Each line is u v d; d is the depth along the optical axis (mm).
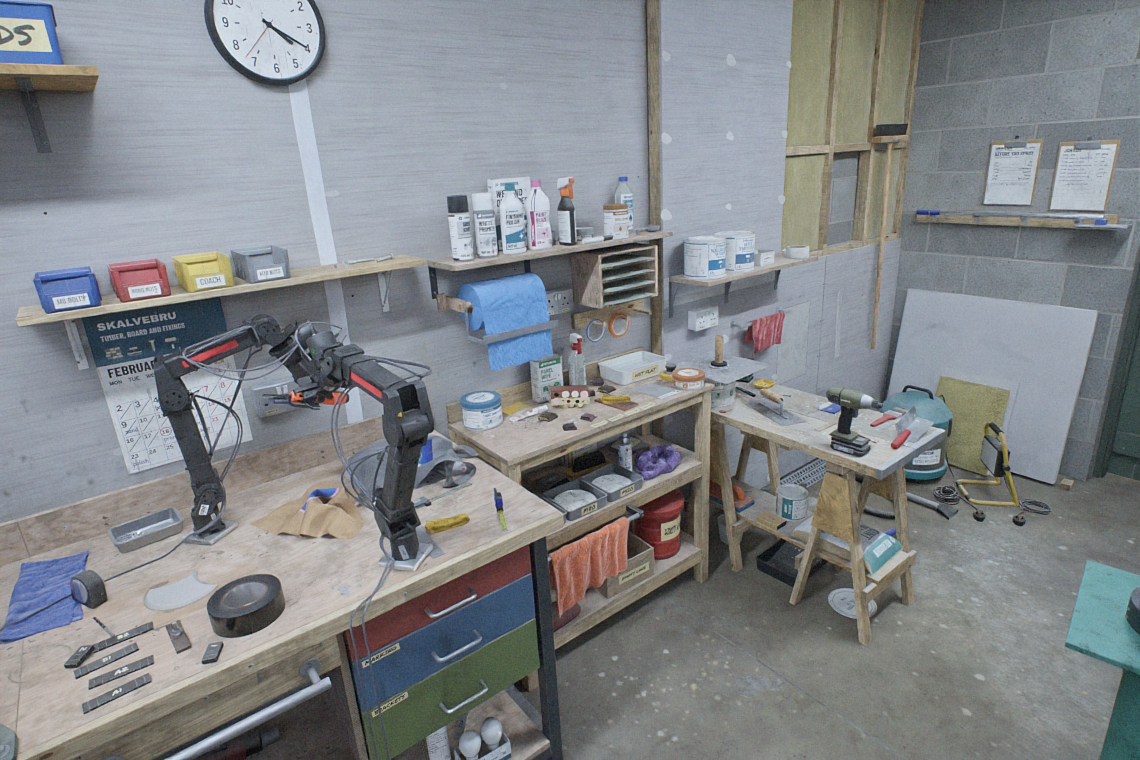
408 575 1397
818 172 3150
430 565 1428
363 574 1410
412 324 2053
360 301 1932
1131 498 3146
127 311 1574
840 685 2156
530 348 2104
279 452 1861
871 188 3492
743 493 2800
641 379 2519
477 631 1555
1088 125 2973
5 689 1142
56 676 1166
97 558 1527
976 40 3242
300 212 1773
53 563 1511
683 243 2630
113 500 1630
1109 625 1236
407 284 2012
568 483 2334
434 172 1987
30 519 1532
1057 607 2454
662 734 2011
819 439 2297
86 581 1333
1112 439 3283
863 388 3876
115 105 1477
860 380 3830
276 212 1736
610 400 2293
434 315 2094
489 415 2121
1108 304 3070
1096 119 2947
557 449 2040
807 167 3090
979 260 3466
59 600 1368
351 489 1658
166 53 1514
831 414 2503
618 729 2038
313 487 1767
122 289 1422
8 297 1435
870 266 3609
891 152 3400
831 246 3394
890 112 3439
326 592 1356
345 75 1767
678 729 2026
